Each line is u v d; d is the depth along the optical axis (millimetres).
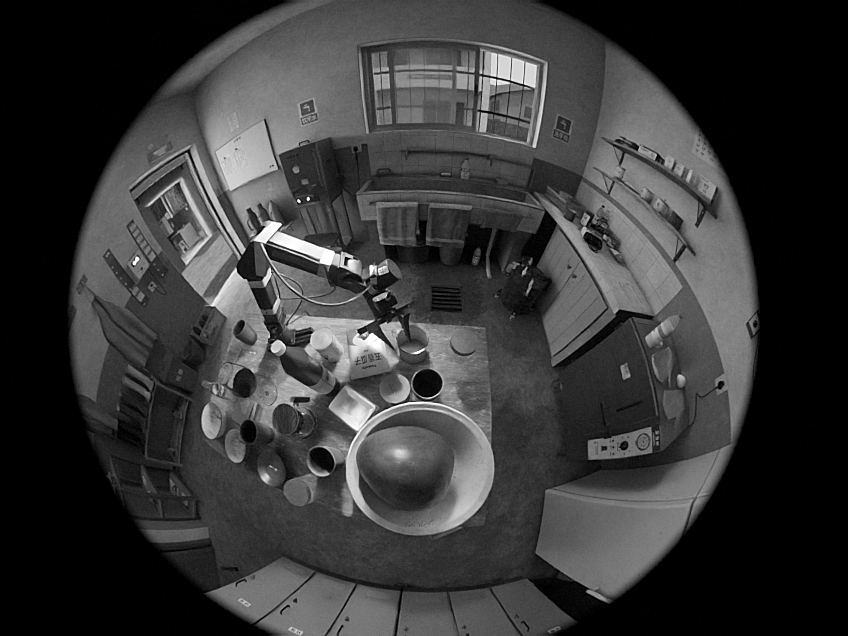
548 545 437
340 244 1891
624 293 699
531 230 1352
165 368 822
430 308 1646
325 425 501
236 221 1787
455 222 1350
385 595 319
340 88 744
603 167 790
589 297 904
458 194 1221
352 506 367
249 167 1222
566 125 752
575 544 281
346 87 744
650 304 644
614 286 726
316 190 1359
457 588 395
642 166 389
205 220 3002
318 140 1051
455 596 305
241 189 1437
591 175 979
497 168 1333
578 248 960
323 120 996
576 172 1104
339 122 1040
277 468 403
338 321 705
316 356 627
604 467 738
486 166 1340
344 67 559
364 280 471
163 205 2057
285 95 664
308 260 376
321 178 1265
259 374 582
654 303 607
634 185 550
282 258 353
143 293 597
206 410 429
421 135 1170
